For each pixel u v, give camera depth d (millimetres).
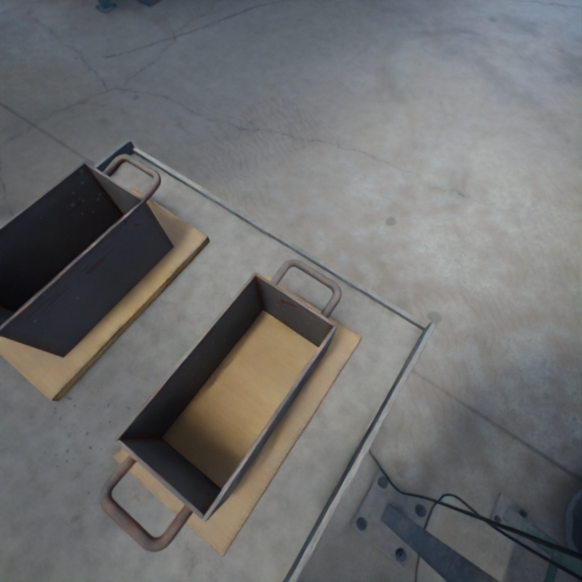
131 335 462
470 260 1372
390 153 1606
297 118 1693
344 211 1462
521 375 1184
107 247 393
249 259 514
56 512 377
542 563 964
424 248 1391
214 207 553
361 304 487
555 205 1495
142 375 440
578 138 1669
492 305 1292
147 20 2014
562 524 1004
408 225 1437
